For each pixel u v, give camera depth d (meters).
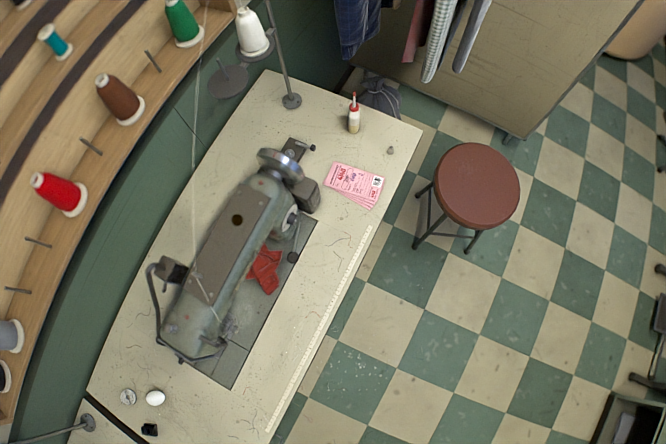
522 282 1.610
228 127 0.991
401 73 1.705
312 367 1.510
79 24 0.398
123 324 0.830
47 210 0.503
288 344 0.824
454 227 1.689
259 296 0.856
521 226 1.689
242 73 0.670
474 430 1.415
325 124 0.990
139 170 0.740
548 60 1.168
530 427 1.406
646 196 1.739
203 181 0.943
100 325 0.789
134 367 0.798
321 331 0.834
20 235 0.455
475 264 1.638
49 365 0.619
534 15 1.023
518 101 1.467
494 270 1.628
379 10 0.904
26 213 0.456
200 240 0.896
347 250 0.889
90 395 0.815
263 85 1.032
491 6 1.088
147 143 0.724
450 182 1.164
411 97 1.898
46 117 0.429
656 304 1.552
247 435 0.758
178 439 0.747
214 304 0.626
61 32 0.380
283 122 0.993
